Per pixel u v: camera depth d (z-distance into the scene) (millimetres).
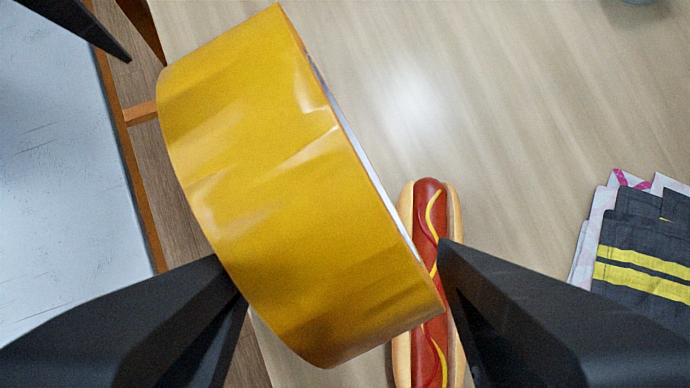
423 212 315
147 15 833
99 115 445
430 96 366
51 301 408
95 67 458
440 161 355
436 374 293
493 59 374
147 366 79
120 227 423
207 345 115
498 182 352
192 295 96
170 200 1240
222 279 113
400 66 371
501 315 99
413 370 296
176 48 372
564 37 379
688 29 383
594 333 78
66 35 463
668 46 379
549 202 349
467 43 376
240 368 1152
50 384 68
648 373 69
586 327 80
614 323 81
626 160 357
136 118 1146
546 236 344
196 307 98
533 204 349
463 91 367
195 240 1218
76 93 450
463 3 384
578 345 74
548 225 345
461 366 296
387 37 377
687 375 69
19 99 448
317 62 371
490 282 104
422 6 383
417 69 371
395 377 301
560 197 350
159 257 451
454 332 301
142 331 80
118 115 481
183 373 110
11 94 449
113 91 492
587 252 335
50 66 456
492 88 368
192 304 96
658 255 325
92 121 444
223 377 117
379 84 368
